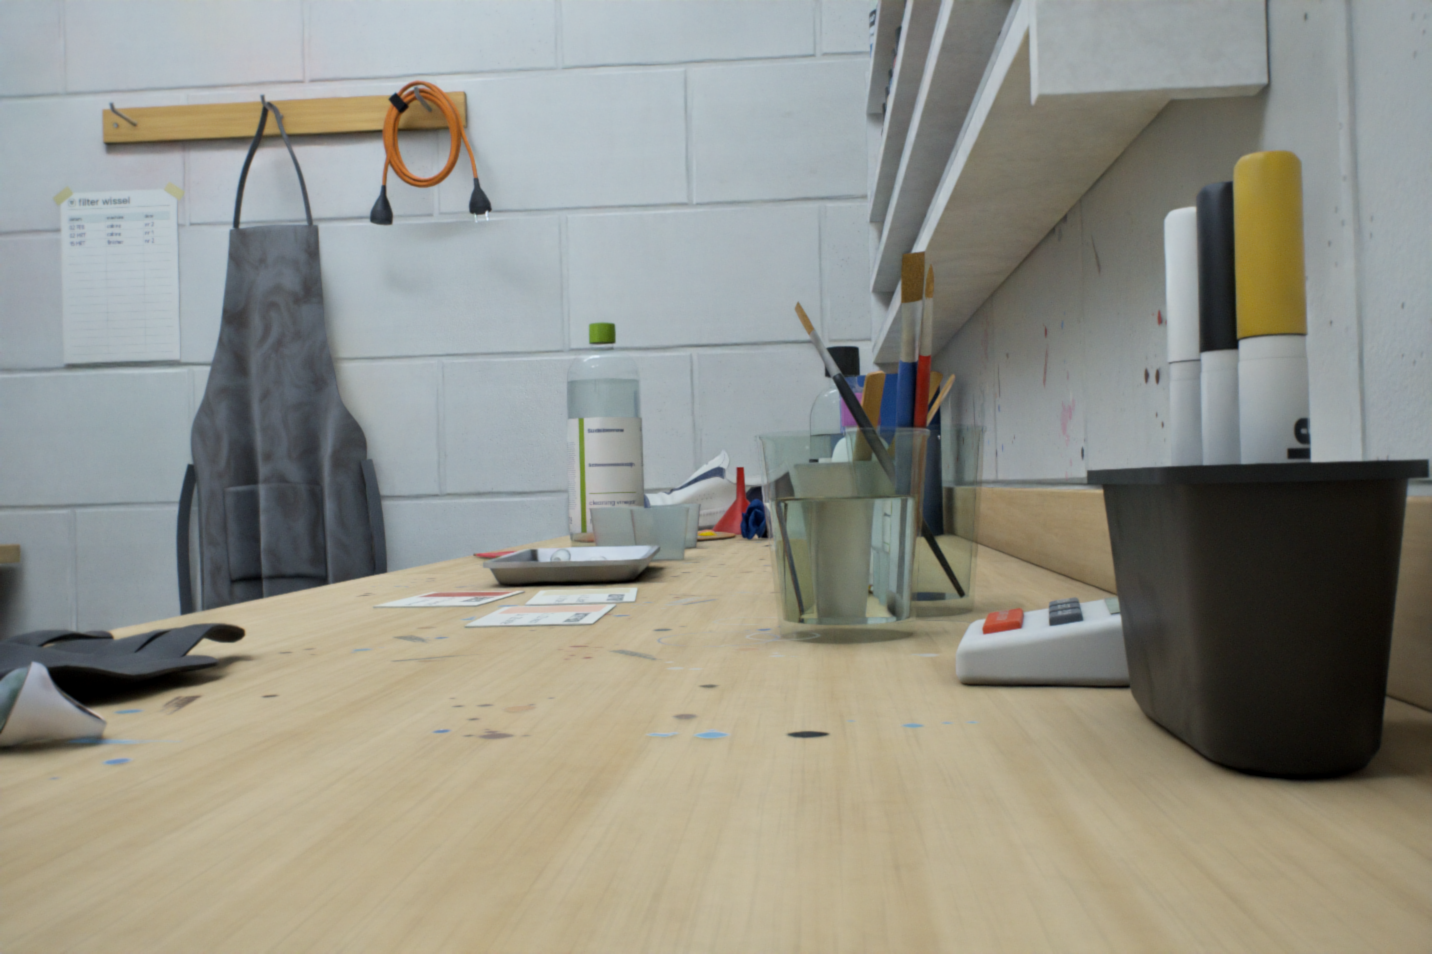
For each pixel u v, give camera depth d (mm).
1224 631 285
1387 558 279
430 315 2206
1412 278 393
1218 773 293
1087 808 265
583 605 746
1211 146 582
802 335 2156
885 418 1572
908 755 321
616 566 920
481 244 2199
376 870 234
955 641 545
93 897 222
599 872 229
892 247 1629
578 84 2188
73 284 2250
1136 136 708
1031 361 1083
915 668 469
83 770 328
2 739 352
